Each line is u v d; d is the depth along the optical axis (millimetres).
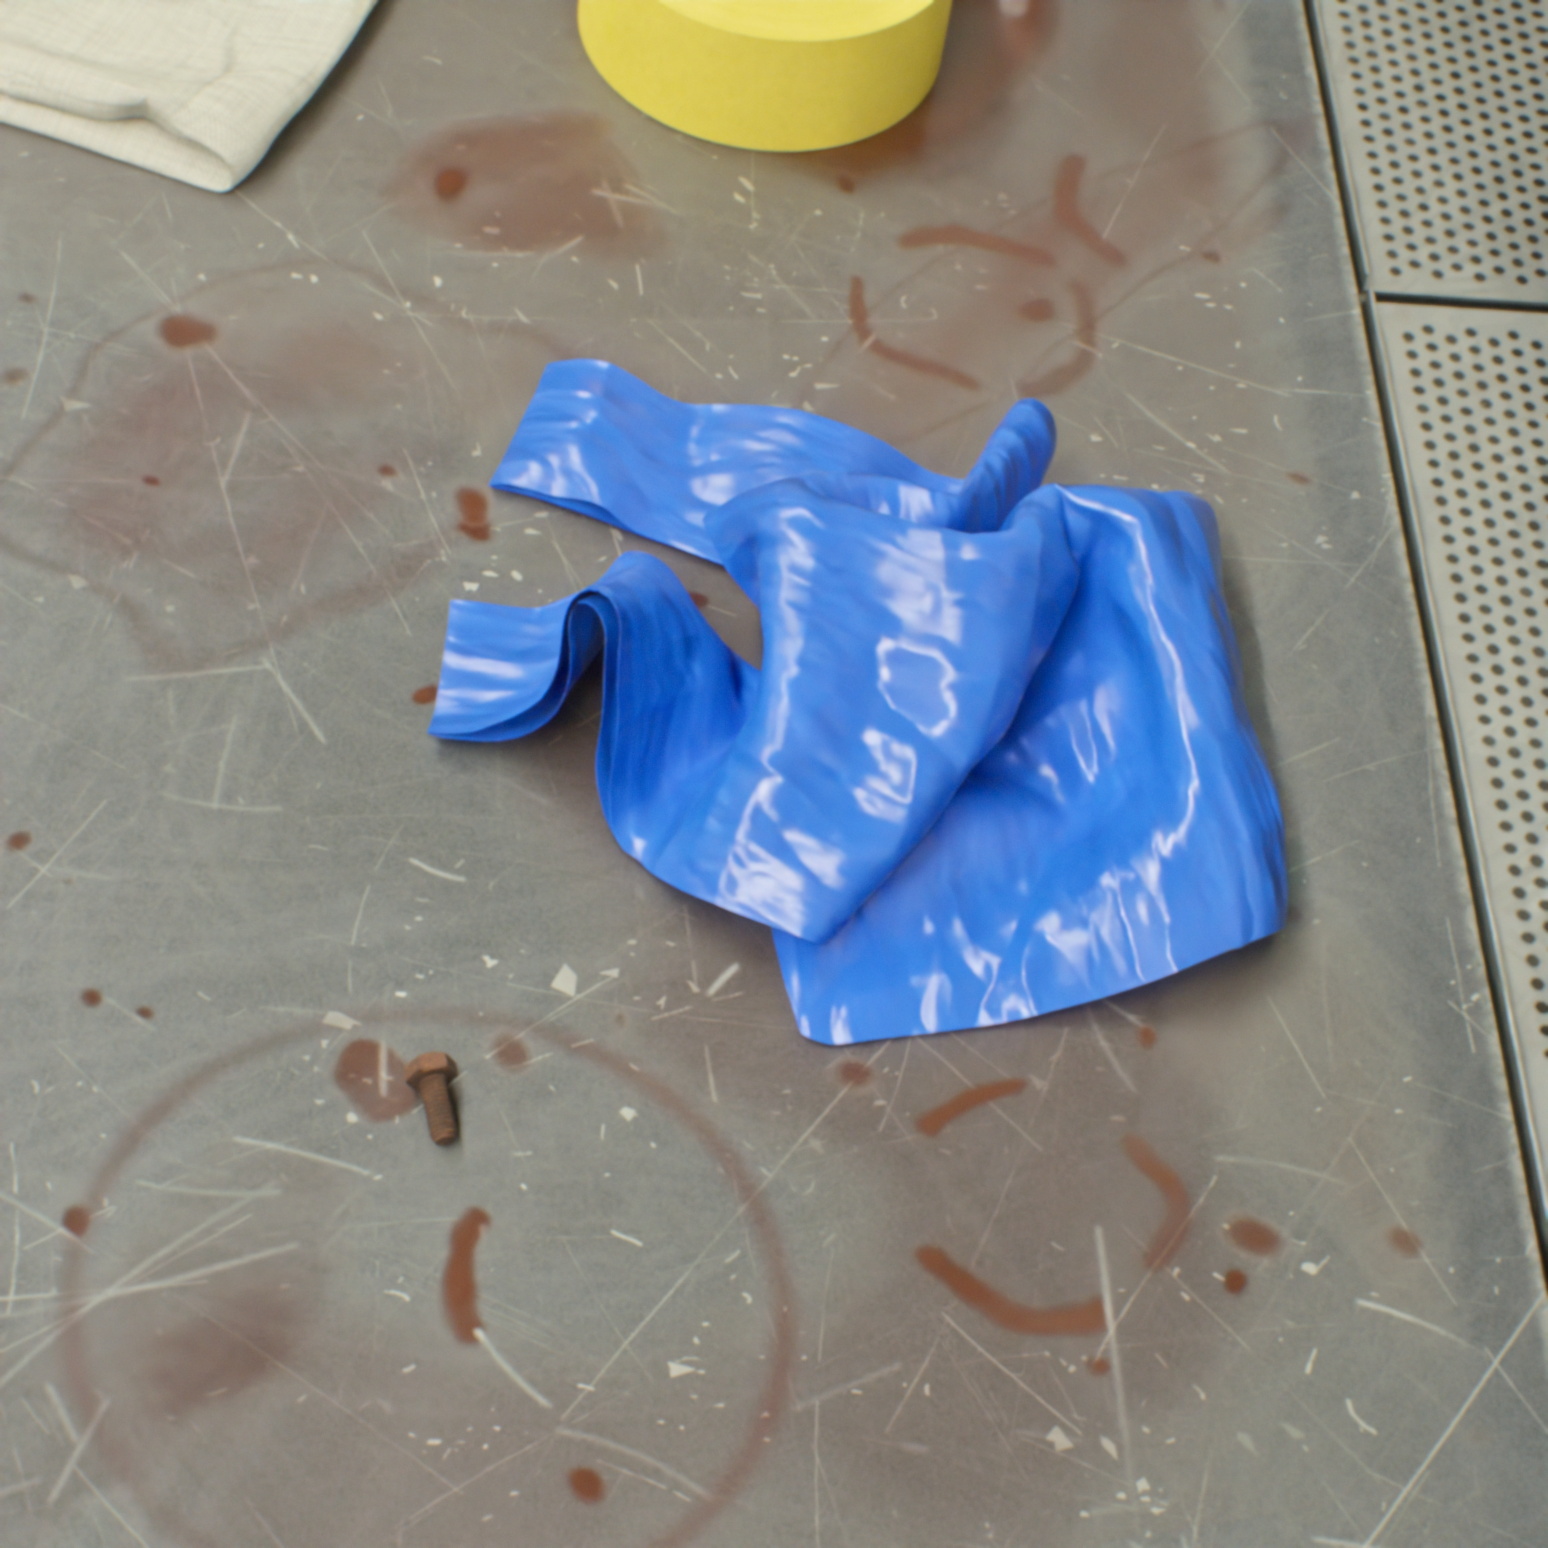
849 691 1165
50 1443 1027
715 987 1148
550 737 1201
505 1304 1071
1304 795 1223
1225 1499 1059
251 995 1126
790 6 1360
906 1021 1145
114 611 1213
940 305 1345
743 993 1148
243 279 1312
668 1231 1092
